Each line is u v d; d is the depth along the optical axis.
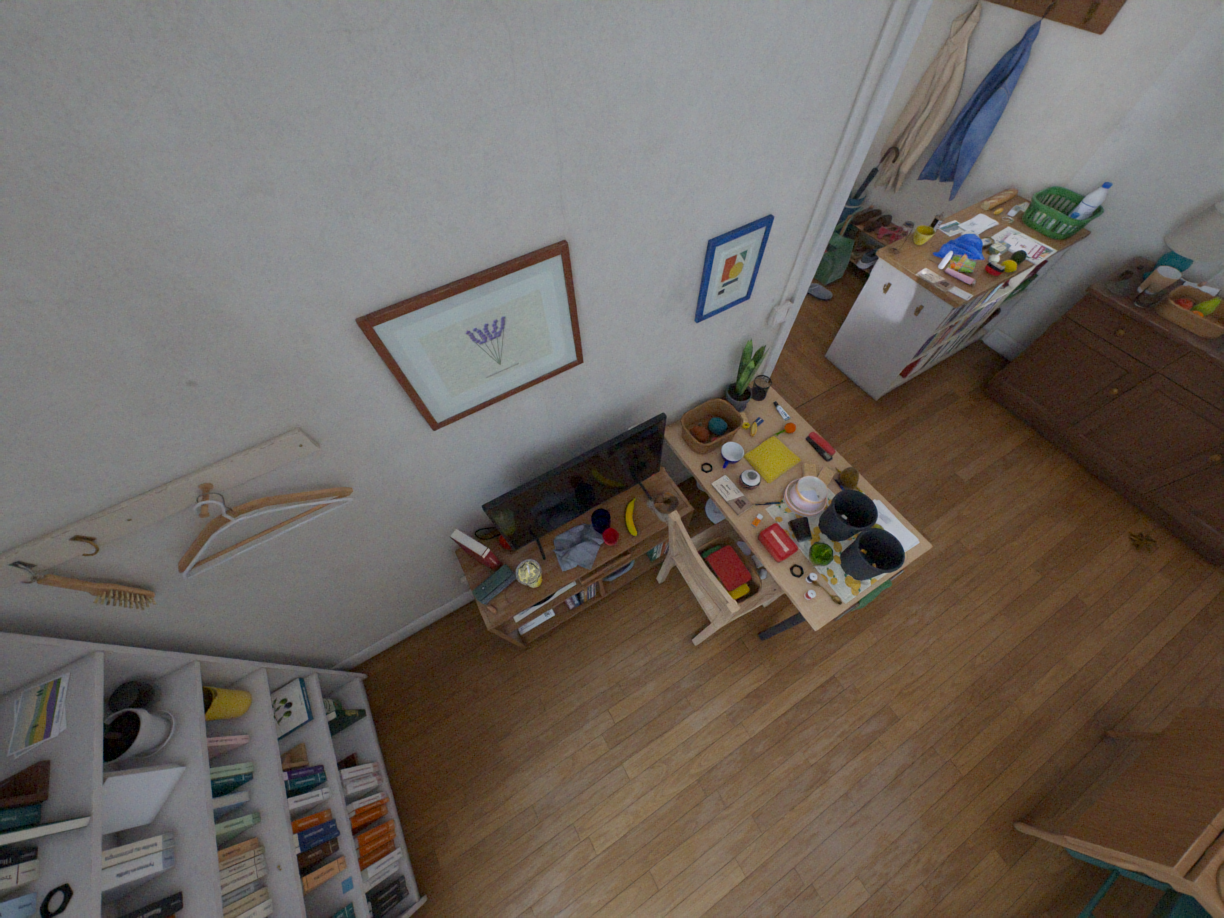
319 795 1.565
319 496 1.133
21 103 0.500
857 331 2.831
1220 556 2.309
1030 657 2.152
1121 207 2.319
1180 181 2.116
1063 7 2.167
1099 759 1.940
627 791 1.936
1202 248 1.989
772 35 0.891
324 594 1.599
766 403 2.064
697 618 2.293
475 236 0.887
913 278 2.341
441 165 0.762
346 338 0.909
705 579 1.500
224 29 0.534
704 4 0.784
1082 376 2.432
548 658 2.219
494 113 0.744
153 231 0.636
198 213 0.647
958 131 2.666
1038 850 1.795
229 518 1.002
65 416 0.755
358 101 0.645
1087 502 2.548
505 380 1.227
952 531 2.486
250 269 0.732
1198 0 1.860
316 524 1.292
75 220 0.589
